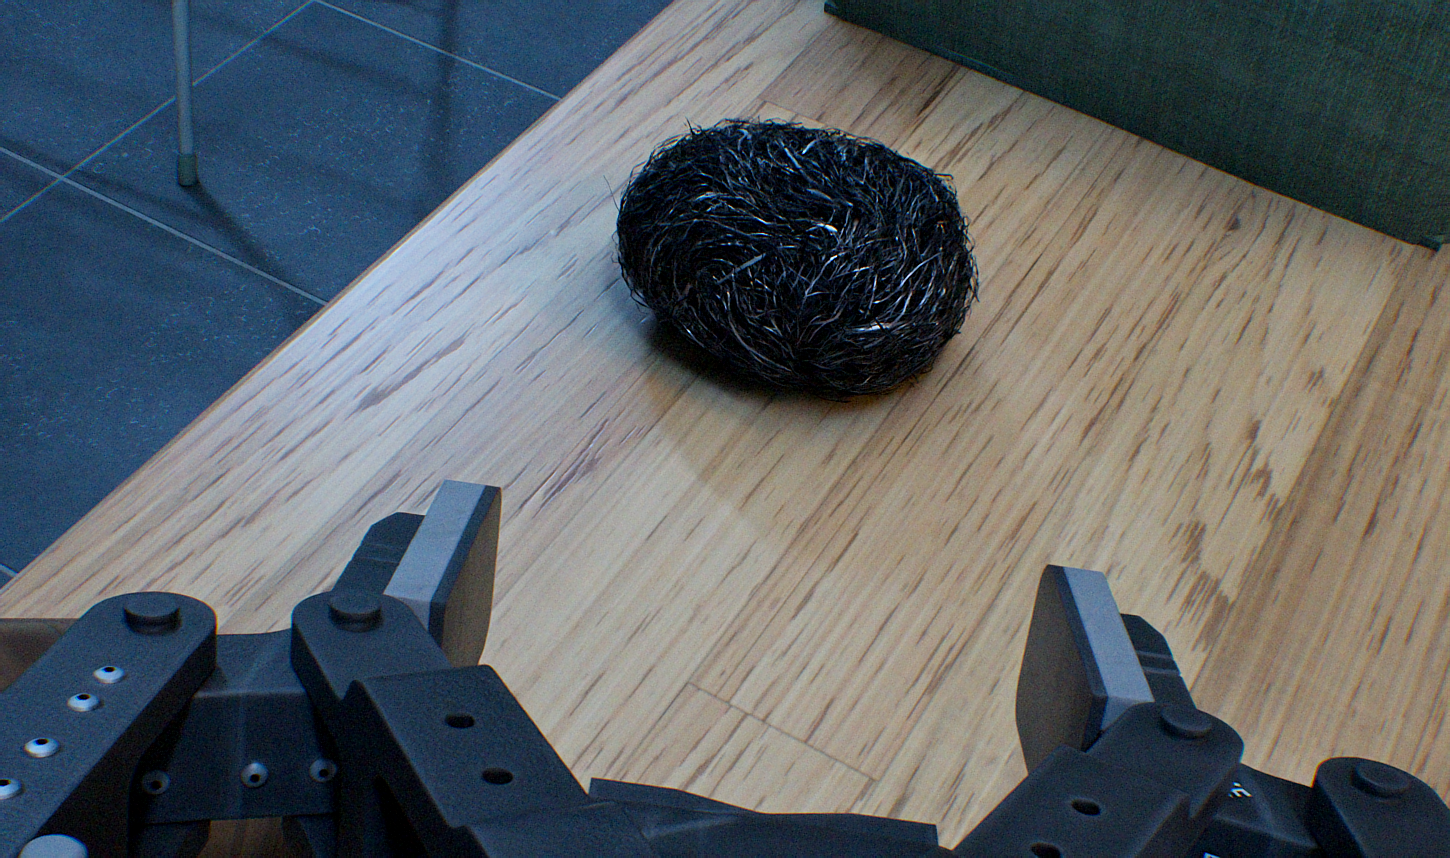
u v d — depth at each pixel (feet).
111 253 5.640
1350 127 1.359
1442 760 1.069
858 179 1.208
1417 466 1.236
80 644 0.516
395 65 6.392
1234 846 0.549
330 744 0.552
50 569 1.128
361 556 0.639
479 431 1.224
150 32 6.473
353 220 5.796
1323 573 1.166
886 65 1.541
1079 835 0.463
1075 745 0.604
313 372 1.257
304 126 6.127
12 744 0.462
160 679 0.504
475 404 1.242
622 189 1.411
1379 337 1.326
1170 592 1.150
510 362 1.272
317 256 5.668
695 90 1.505
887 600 1.137
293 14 6.592
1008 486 1.208
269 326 5.439
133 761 0.486
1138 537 1.181
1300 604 1.147
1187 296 1.349
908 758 1.055
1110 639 0.631
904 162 1.266
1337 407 1.273
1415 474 1.230
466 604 0.637
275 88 6.270
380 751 0.473
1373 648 1.125
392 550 0.650
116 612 0.538
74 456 5.044
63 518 4.886
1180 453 1.236
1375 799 0.539
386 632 0.551
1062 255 1.376
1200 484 1.216
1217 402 1.272
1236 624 1.134
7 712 0.476
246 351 5.361
